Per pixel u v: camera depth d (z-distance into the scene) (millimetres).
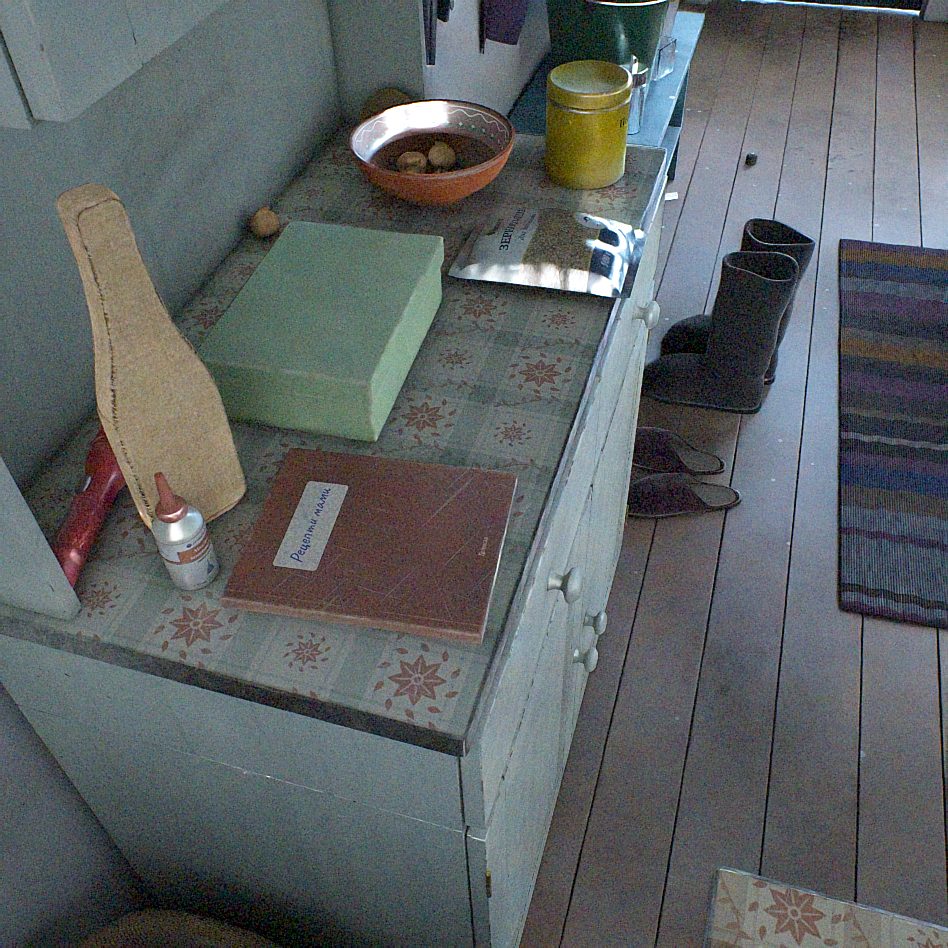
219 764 842
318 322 866
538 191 1169
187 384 702
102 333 642
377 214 1143
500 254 1003
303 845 923
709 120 3169
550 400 894
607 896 1409
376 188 1187
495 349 951
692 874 1428
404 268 924
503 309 999
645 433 2012
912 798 1500
